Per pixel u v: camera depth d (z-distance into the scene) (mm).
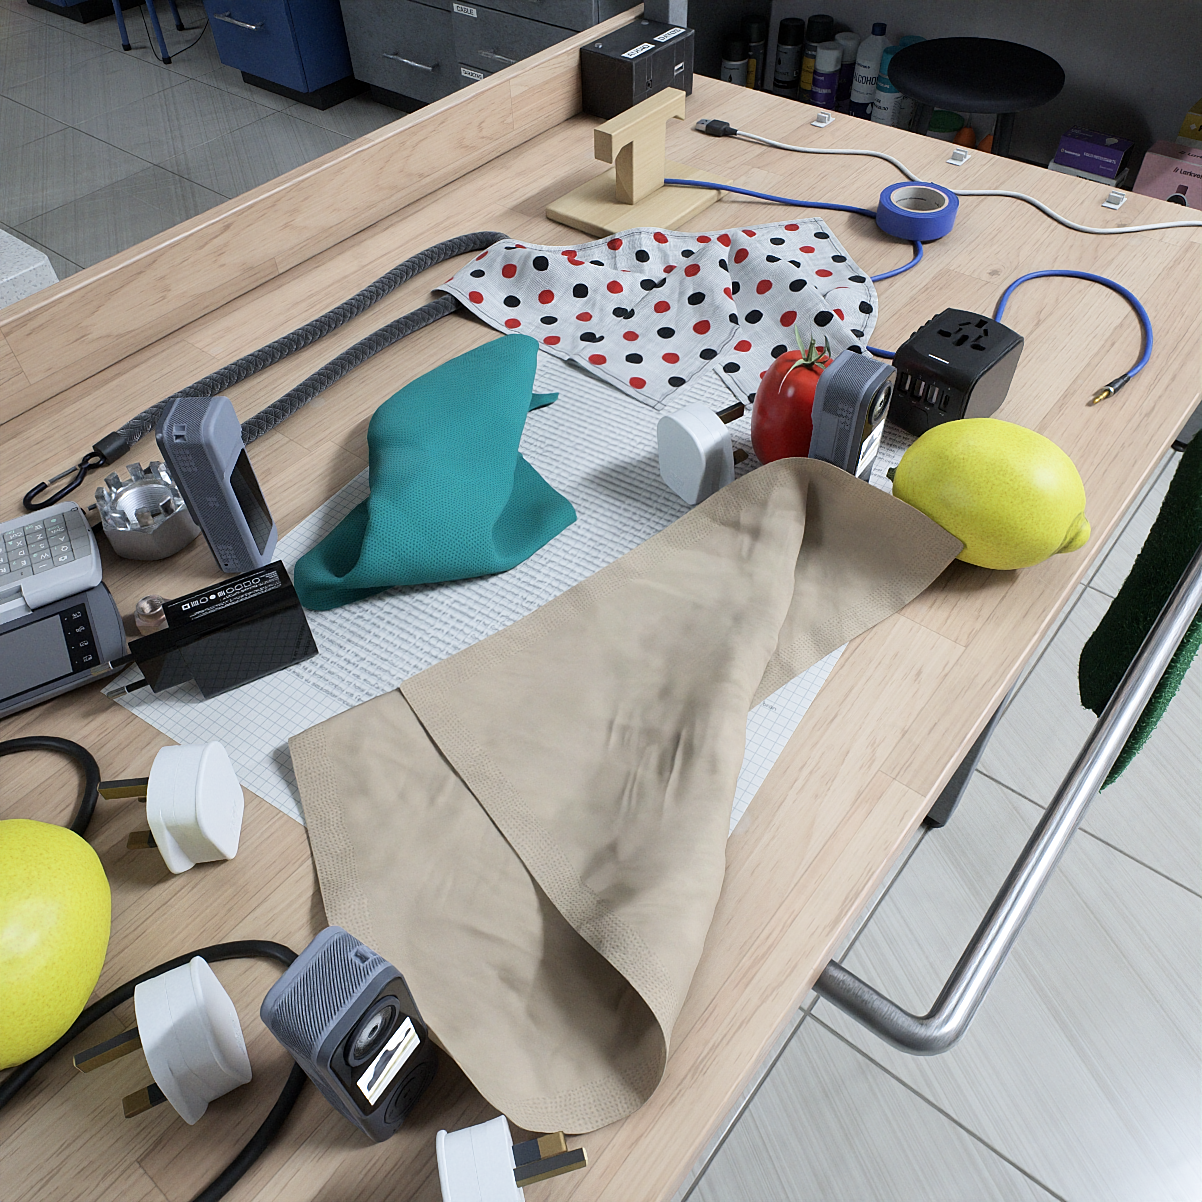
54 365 640
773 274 674
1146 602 686
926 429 582
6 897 343
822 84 2435
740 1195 1100
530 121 875
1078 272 704
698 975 385
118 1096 362
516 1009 377
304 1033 280
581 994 380
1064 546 489
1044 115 2371
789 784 440
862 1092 1166
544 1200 336
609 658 481
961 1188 1098
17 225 2667
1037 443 481
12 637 498
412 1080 340
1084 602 1658
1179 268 711
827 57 2389
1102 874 1337
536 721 461
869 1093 1165
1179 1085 1161
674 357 655
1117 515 546
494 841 423
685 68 915
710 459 533
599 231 761
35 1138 354
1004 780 1438
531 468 575
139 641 451
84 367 657
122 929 405
